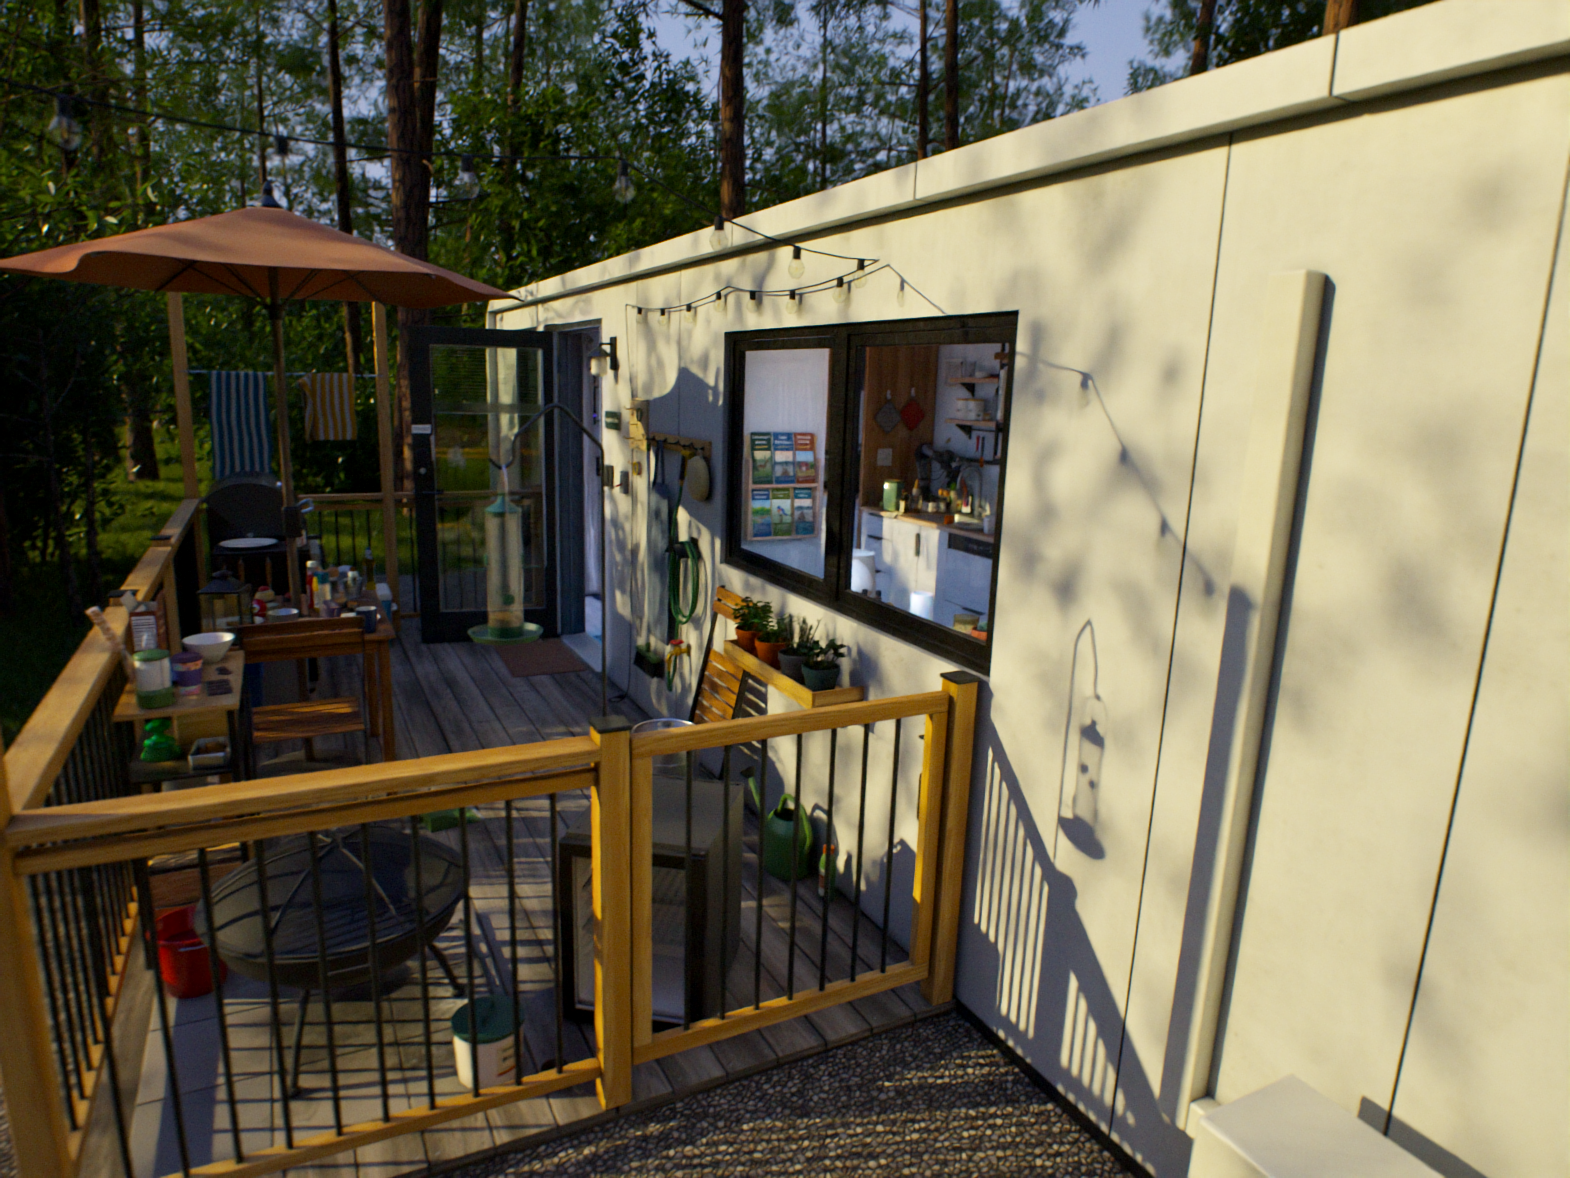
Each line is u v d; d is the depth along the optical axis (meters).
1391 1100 1.686
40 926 1.945
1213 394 1.922
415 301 4.503
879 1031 2.717
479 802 2.061
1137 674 2.149
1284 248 1.762
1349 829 1.728
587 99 16.739
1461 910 1.562
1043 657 2.417
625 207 19.790
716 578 4.227
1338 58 1.575
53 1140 1.789
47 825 1.679
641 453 4.987
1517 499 1.450
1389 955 1.675
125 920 2.855
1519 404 1.438
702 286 4.145
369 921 2.016
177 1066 2.402
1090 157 2.095
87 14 15.096
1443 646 1.563
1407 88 1.534
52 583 7.774
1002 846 2.610
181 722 2.987
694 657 4.523
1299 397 1.723
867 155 23.762
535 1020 2.675
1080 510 2.270
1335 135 1.659
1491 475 1.481
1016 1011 2.603
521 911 3.223
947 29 18.764
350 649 3.824
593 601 7.733
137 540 9.680
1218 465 1.924
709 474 4.217
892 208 2.792
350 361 20.540
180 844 1.807
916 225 2.760
